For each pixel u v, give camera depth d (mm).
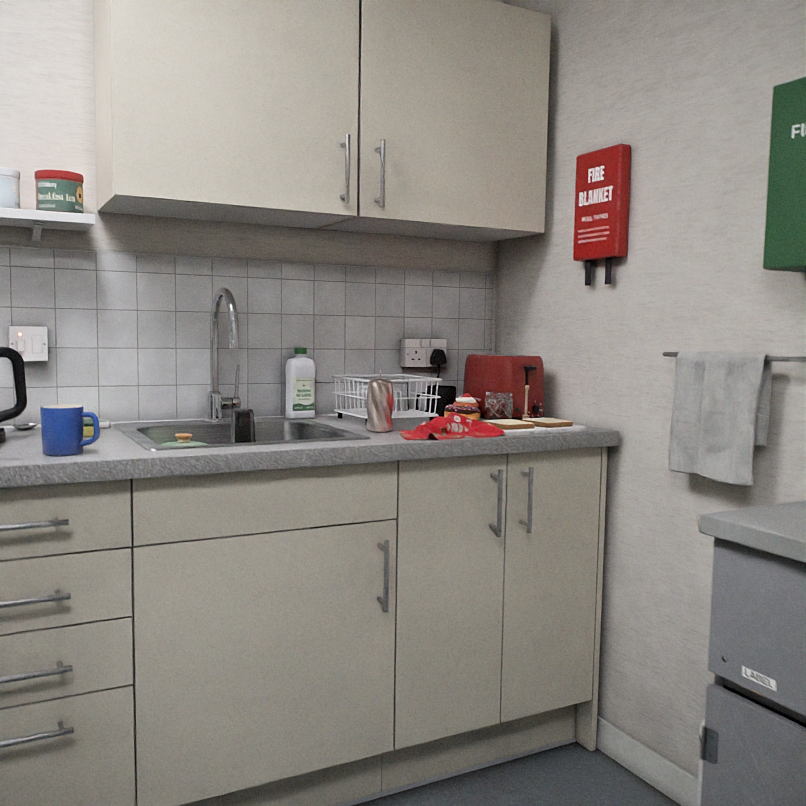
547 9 2385
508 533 2050
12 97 1956
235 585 1723
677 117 1958
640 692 2126
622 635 2180
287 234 2310
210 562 1692
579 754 2235
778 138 1577
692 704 1969
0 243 1972
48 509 1535
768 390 1707
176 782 1700
